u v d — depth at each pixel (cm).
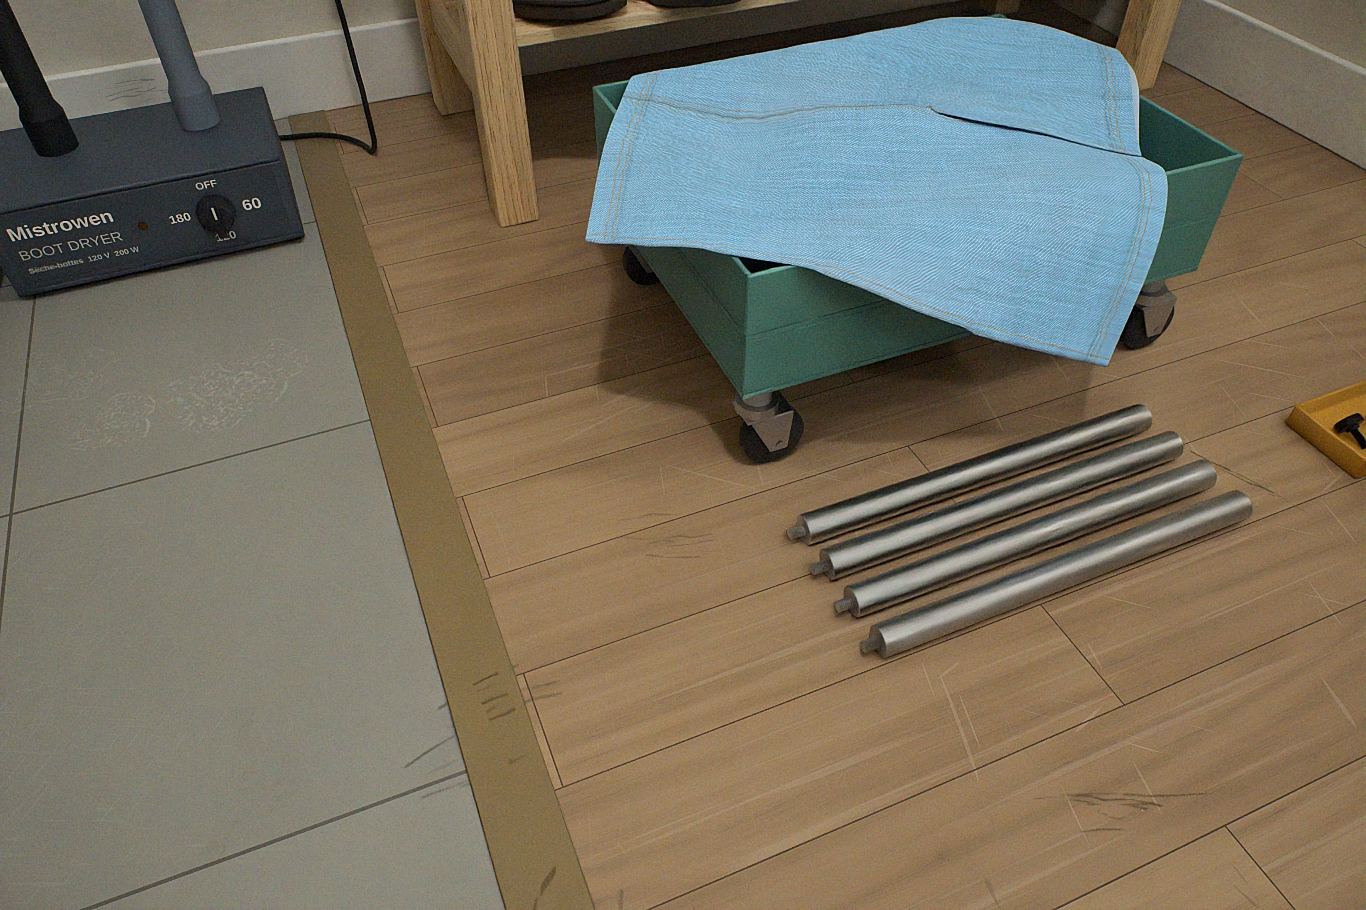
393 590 66.4
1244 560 67.7
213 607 65.4
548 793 55.5
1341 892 51.5
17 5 100.9
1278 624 63.9
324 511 71.6
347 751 57.8
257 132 94.5
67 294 91.6
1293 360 83.4
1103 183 67.3
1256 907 51.0
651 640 63.4
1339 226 98.7
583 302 90.1
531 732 58.3
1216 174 71.0
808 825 54.4
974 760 57.2
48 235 87.5
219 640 63.5
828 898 51.6
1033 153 71.1
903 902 51.4
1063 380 81.7
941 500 72.0
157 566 68.0
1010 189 66.6
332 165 108.5
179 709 59.9
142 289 92.1
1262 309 88.7
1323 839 53.6
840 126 73.4
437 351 85.1
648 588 66.4
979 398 80.1
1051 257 65.4
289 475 74.3
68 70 106.5
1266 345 84.9
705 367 83.2
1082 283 66.8
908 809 55.1
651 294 90.9
